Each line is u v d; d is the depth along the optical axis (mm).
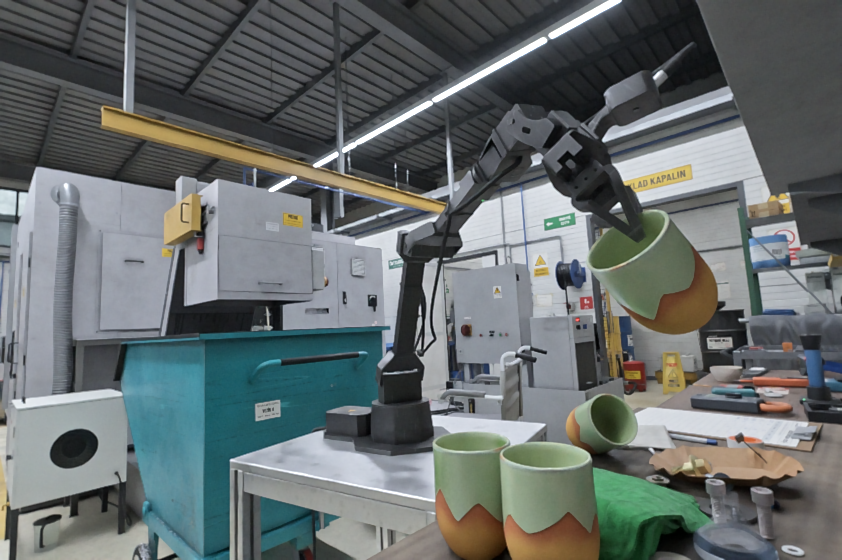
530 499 352
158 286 3544
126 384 2398
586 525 347
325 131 8402
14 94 6628
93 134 7987
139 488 2707
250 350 1718
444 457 418
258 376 1679
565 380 3013
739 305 6667
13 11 5020
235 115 7342
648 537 385
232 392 1647
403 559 421
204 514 1527
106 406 2495
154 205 3613
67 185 3000
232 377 1654
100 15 5153
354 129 8126
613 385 3304
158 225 3618
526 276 3437
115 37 5535
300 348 1884
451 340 6700
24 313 3017
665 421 903
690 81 7201
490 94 6452
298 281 2410
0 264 8589
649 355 7531
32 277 2994
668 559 393
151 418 2026
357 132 8494
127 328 3352
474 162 10292
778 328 2372
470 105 7624
